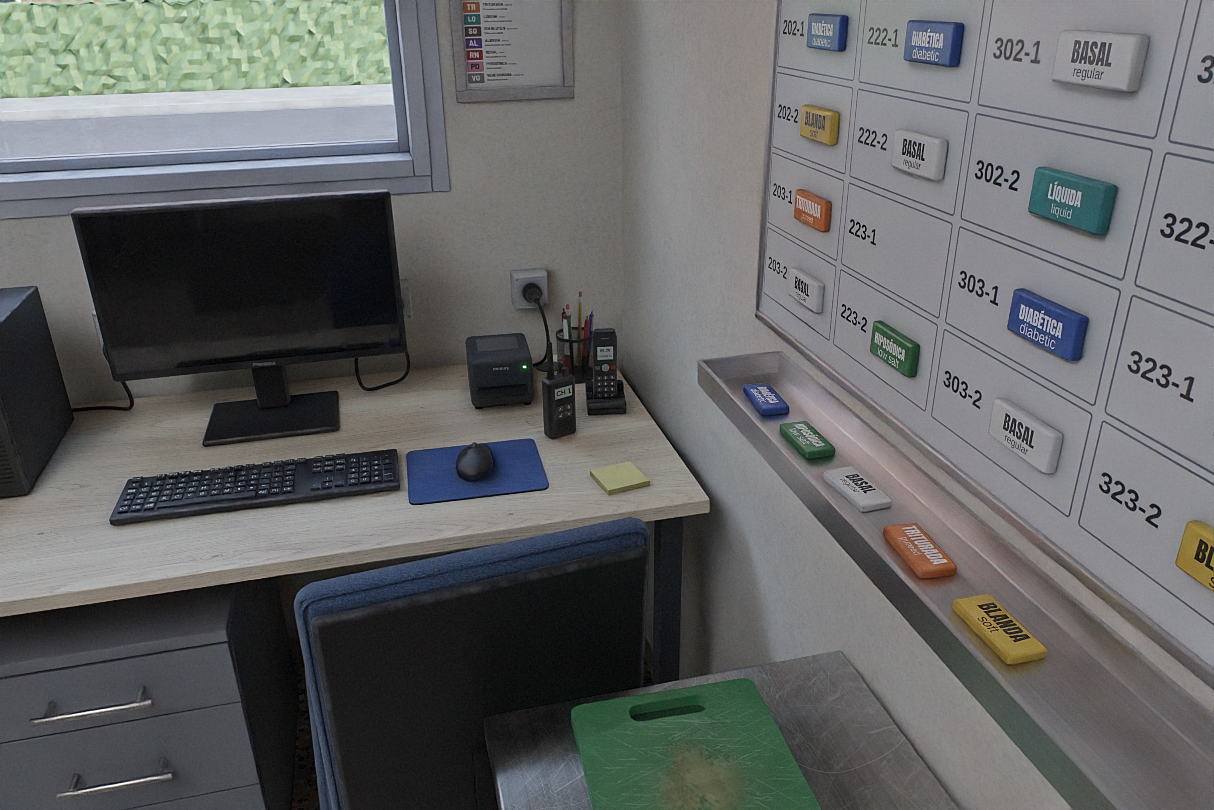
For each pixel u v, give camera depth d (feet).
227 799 5.147
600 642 3.853
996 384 2.669
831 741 3.363
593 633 3.814
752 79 4.185
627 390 6.252
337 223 5.499
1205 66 1.896
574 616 3.731
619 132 6.394
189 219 5.288
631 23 5.878
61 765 4.799
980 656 2.294
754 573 4.883
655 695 3.520
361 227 5.542
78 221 5.153
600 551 3.722
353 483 5.008
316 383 6.431
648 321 6.287
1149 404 2.137
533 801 3.135
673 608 5.341
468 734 3.837
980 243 2.666
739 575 5.111
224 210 5.315
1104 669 2.390
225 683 4.843
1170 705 2.205
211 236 5.354
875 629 3.655
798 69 3.631
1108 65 2.092
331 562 4.525
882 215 3.160
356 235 5.554
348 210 5.484
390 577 3.457
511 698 3.825
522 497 4.977
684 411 5.738
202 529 4.727
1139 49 2.017
